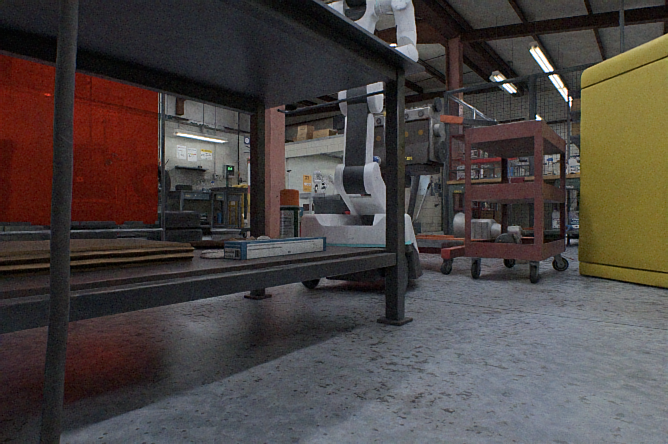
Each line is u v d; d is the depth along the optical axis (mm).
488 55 9173
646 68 2123
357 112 2056
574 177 4977
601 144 2402
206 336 1237
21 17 1018
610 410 746
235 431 681
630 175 2213
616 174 2300
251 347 1132
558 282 2267
